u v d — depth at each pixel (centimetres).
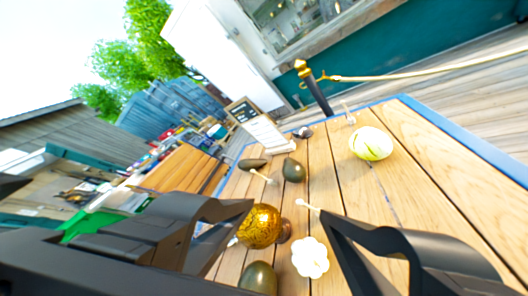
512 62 101.7
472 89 102.3
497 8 123.0
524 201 16.5
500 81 95.8
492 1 120.3
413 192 22.6
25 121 245.4
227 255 31.7
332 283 19.7
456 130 26.1
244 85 212.4
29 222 198.3
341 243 7.7
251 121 44.4
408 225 20.1
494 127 78.0
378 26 144.4
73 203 421.2
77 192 433.8
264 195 39.9
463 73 117.6
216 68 197.8
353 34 152.7
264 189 42.6
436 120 29.7
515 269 13.8
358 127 40.7
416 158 26.2
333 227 8.5
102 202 139.0
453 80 117.6
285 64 170.3
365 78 58.9
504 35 125.5
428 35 144.1
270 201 37.1
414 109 34.9
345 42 159.6
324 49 168.2
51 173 410.9
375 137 25.2
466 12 127.6
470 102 95.8
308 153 43.7
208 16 148.3
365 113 43.7
